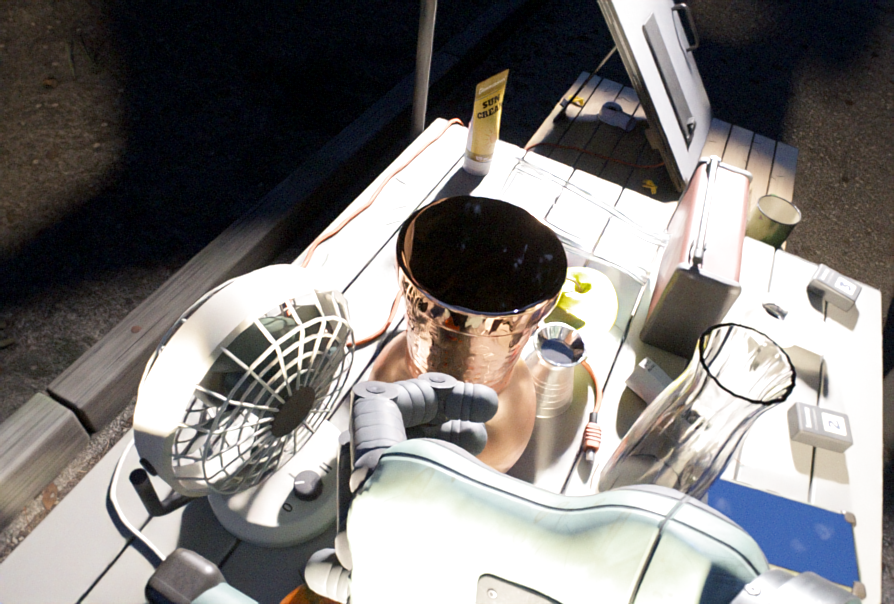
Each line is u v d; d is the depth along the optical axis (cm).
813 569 51.0
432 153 84.8
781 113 257.8
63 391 121.3
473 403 27.1
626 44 114.2
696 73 144.2
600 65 128.7
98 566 45.4
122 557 46.1
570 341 57.2
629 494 16.8
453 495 18.1
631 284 72.8
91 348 128.8
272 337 38.4
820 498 57.0
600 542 15.9
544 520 17.1
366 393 25.0
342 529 21.0
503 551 17.0
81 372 124.7
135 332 132.8
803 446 60.7
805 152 239.1
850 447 61.2
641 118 149.0
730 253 60.9
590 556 15.8
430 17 75.7
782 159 145.5
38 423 115.3
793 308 69.2
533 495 17.9
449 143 86.9
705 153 142.5
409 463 19.0
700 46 291.5
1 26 210.8
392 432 21.9
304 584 42.2
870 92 285.0
